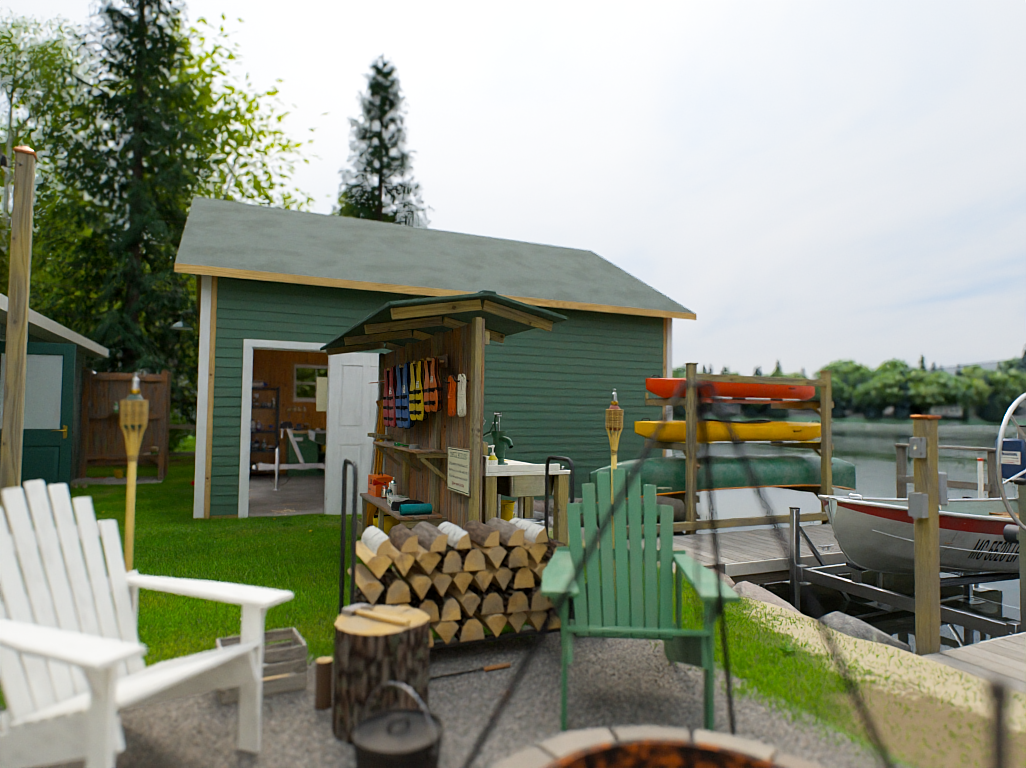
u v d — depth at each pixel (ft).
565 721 8.483
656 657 11.131
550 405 30.436
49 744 6.476
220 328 24.676
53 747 6.452
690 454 23.150
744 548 20.554
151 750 7.857
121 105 49.723
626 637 10.138
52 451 23.915
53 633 6.531
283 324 25.619
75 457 37.004
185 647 11.155
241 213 31.968
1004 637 12.417
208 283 24.508
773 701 9.433
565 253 40.157
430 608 10.519
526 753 6.459
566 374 30.844
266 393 42.900
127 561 9.663
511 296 28.781
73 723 6.360
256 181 82.217
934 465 11.727
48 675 7.394
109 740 6.082
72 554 8.160
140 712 8.839
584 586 10.514
